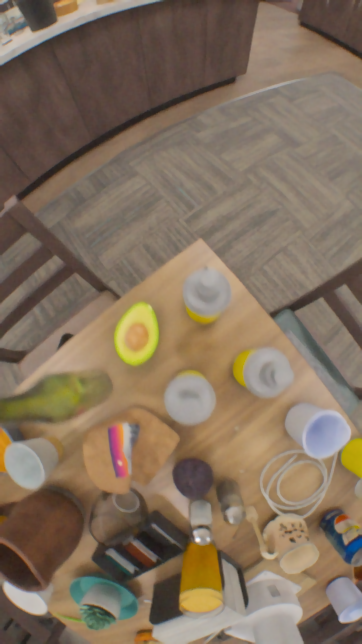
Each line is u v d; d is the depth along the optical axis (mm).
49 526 242
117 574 287
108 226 1262
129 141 1391
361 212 1310
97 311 697
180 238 1249
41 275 1207
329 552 320
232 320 414
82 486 352
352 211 1308
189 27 882
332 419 321
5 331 551
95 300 703
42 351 671
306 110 1499
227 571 289
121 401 385
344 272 469
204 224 1266
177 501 351
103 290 735
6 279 443
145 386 391
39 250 457
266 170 1349
